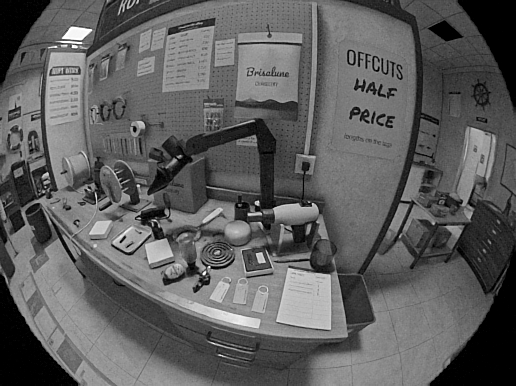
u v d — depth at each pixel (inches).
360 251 36.18
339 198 32.61
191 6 23.23
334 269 19.71
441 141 91.82
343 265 38.70
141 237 22.76
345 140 28.39
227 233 24.02
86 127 40.60
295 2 19.85
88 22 42.25
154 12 23.89
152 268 17.95
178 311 13.73
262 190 24.99
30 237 34.60
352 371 19.67
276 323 13.12
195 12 23.22
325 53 23.54
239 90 26.20
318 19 20.53
